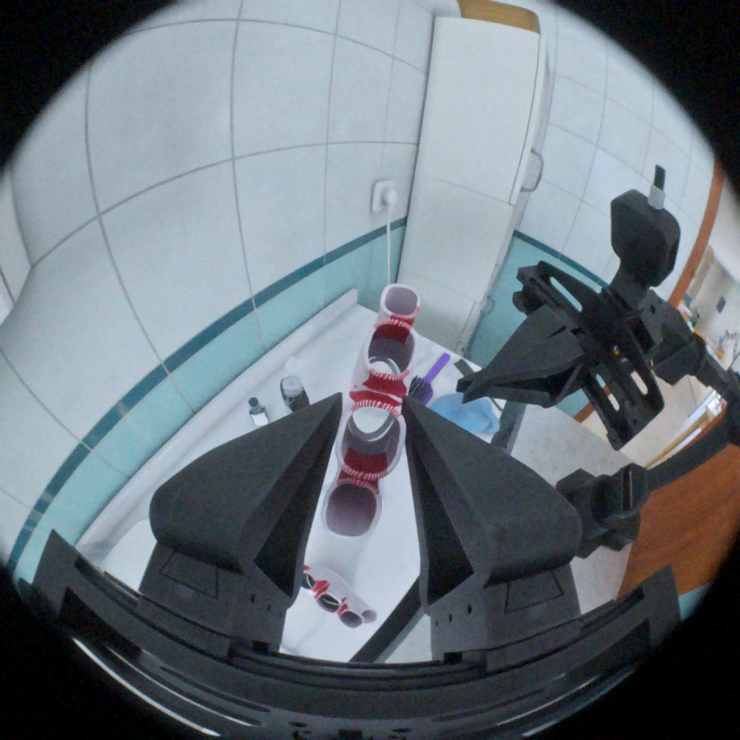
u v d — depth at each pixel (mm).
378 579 356
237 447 57
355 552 385
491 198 615
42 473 169
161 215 247
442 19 237
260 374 570
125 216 202
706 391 2006
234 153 277
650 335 118
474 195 638
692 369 125
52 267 138
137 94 99
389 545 396
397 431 102
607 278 757
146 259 262
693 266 394
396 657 251
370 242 724
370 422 551
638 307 111
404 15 211
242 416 532
